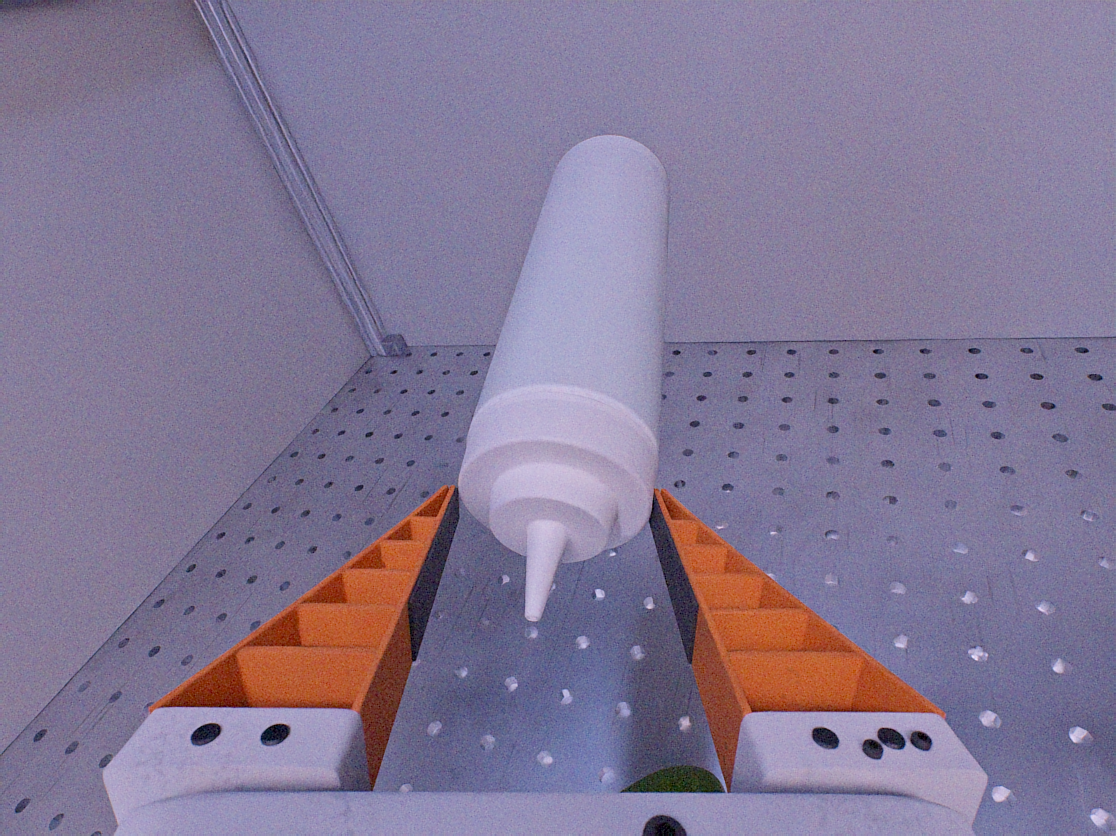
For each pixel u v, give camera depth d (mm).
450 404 860
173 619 659
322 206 873
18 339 571
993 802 378
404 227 863
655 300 248
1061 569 481
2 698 572
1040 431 590
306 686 124
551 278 236
